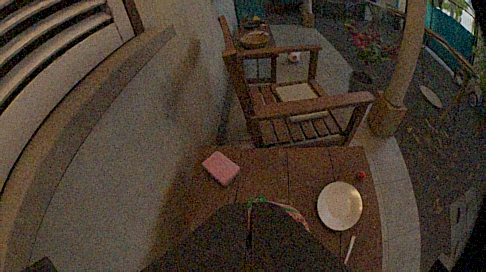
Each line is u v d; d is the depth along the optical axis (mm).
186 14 682
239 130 1369
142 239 384
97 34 278
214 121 1112
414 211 478
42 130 173
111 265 257
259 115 548
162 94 530
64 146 162
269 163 488
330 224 305
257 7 2221
